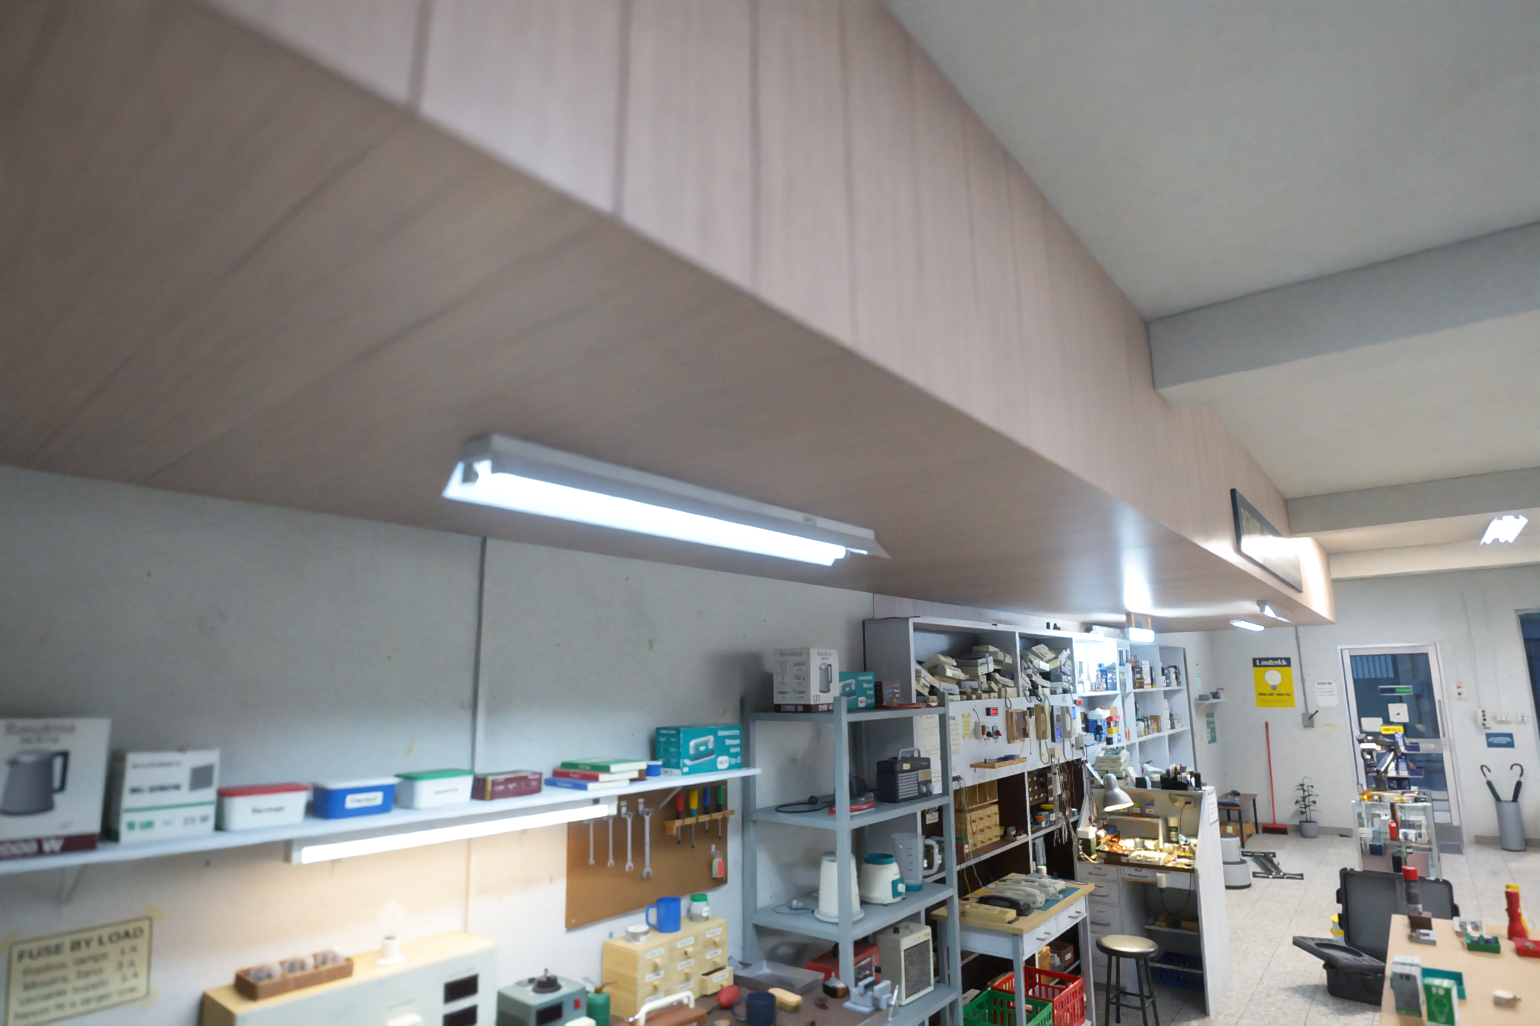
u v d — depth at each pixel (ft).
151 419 4.182
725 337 3.311
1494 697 27.522
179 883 5.442
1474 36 4.314
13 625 4.941
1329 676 30.729
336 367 3.549
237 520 6.053
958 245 4.462
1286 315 7.216
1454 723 28.118
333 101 1.916
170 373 3.570
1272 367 7.272
